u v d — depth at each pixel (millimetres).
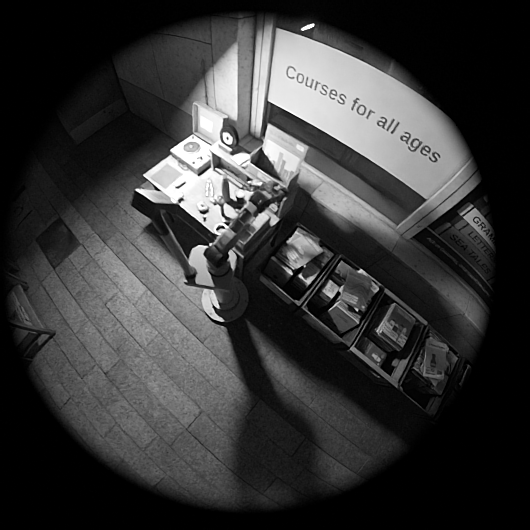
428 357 1433
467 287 1718
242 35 1354
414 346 1505
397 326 1529
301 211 2338
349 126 1582
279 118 2445
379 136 1479
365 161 2251
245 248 1625
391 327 1525
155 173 1868
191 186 1832
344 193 2048
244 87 1774
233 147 1623
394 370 1522
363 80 1265
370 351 1529
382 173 2200
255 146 2241
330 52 1253
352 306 1591
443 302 1792
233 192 1827
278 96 1791
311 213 2253
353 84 1330
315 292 1765
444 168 1295
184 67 1887
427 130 1211
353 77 1293
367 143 1583
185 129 2698
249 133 2304
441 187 1457
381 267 2090
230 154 1659
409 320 1549
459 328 1826
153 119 3046
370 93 1300
